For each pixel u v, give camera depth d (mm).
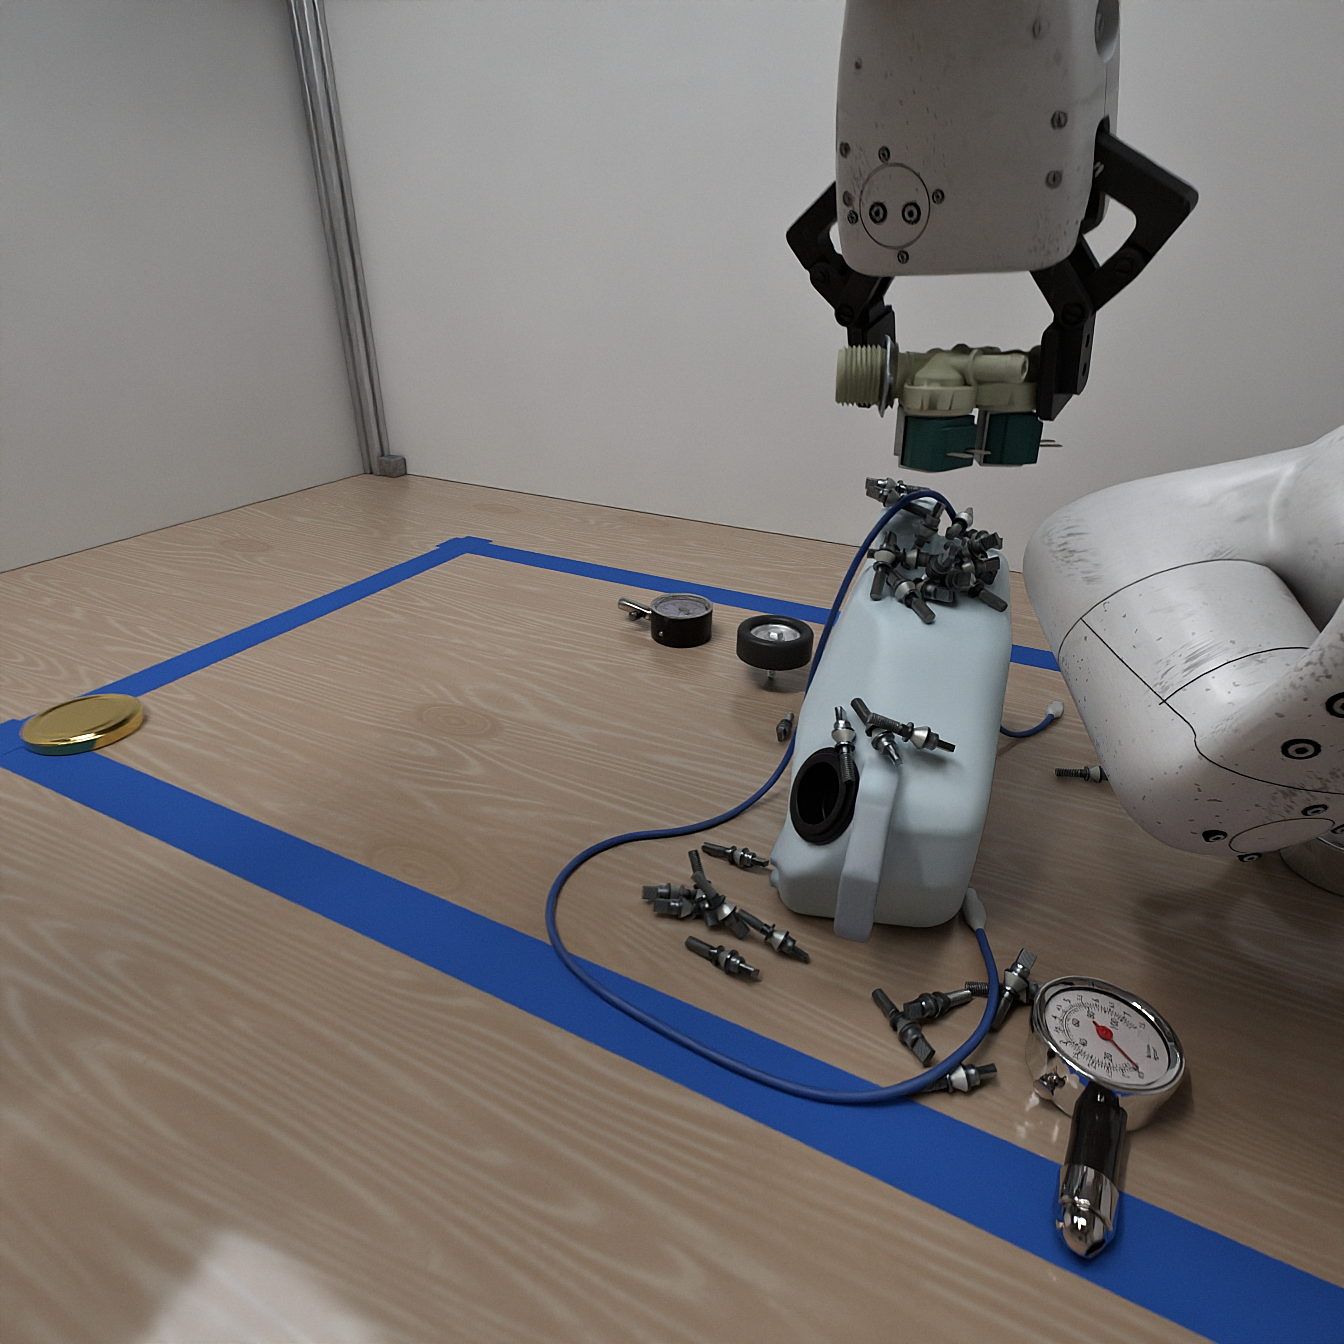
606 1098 326
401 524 998
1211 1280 273
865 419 886
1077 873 450
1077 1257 278
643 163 882
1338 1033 361
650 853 459
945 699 374
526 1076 334
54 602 764
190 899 421
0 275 775
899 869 373
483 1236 280
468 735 567
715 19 797
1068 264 317
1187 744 239
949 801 361
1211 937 410
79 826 473
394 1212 287
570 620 747
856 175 333
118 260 862
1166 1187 300
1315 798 227
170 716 584
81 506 881
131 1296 264
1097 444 797
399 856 453
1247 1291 270
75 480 870
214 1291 265
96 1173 298
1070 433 804
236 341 996
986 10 274
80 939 397
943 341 821
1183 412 756
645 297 942
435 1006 364
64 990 370
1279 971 391
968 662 379
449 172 989
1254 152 665
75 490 872
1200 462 766
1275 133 655
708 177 858
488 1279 269
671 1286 268
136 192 863
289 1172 299
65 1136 310
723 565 886
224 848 457
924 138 307
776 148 818
